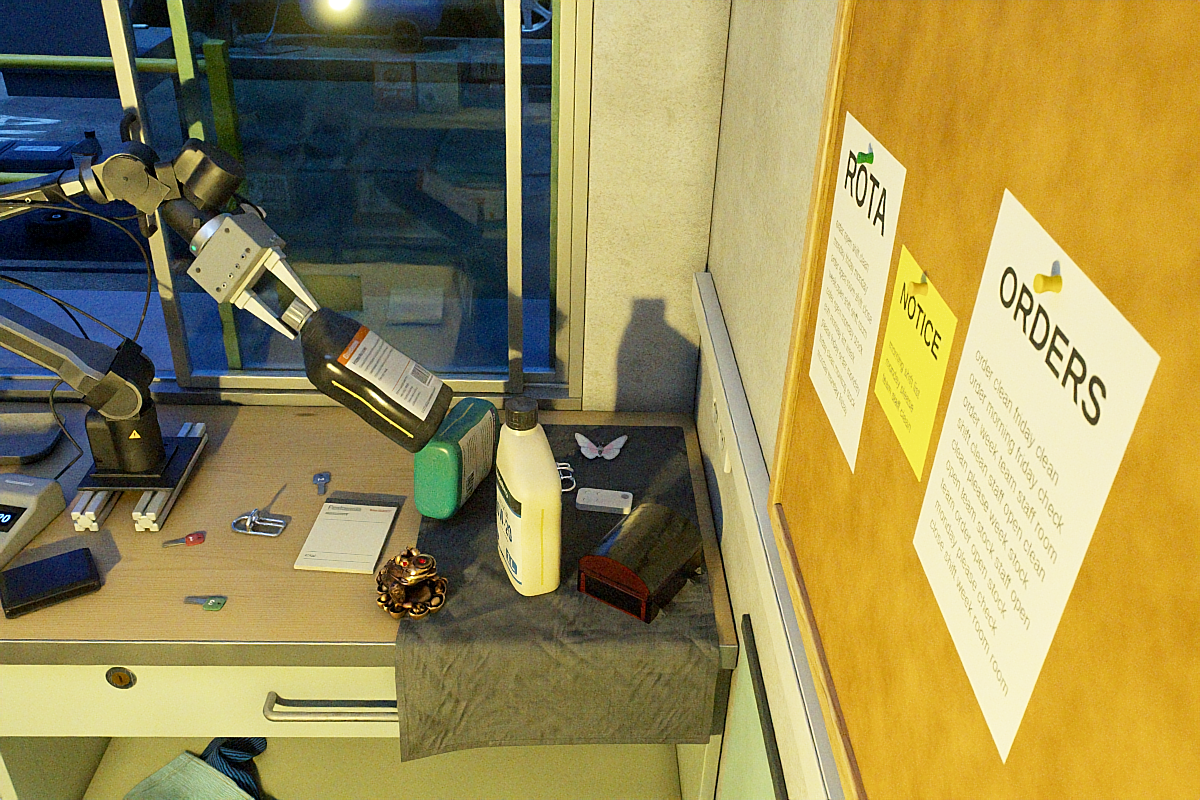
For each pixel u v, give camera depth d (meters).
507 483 1.229
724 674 1.272
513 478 1.210
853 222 0.718
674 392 1.659
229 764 1.587
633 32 1.376
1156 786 0.347
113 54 1.381
